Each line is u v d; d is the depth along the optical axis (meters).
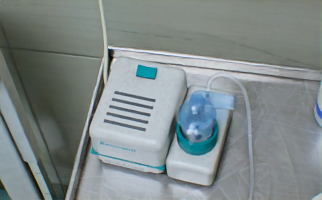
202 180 0.979
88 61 1.298
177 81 0.990
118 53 1.121
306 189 0.992
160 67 1.003
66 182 1.797
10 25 1.242
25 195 1.467
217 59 1.091
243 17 1.112
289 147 1.030
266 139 1.039
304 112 1.061
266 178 1.005
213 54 1.212
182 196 0.996
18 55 1.322
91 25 1.201
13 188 1.446
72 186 0.986
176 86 0.986
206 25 1.147
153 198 0.997
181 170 0.971
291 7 1.070
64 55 1.295
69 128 1.539
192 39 1.186
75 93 1.406
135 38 1.212
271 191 0.993
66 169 1.728
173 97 0.977
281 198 0.986
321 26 1.095
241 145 1.036
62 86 1.391
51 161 1.703
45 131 1.572
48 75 1.365
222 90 1.089
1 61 1.081
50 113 1.496
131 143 0.948
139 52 1.109
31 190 1.437
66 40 1.253
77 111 1.467
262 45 1.165
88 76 1.343
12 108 1.168
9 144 1.267
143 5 1.131
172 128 0.977
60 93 1.416
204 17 1.130
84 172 1.024
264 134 1.044
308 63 1.185
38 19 1.212
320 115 1.026
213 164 0.963
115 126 0.954
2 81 1.099
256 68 1.090
